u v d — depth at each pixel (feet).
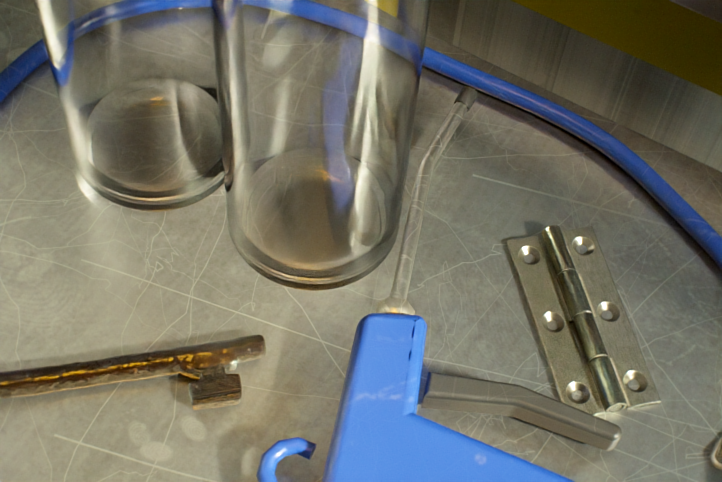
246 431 1.346
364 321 1.348
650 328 1.444
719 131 1.925
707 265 1.498
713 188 1.564
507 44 2.041
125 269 1.454
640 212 1.538
